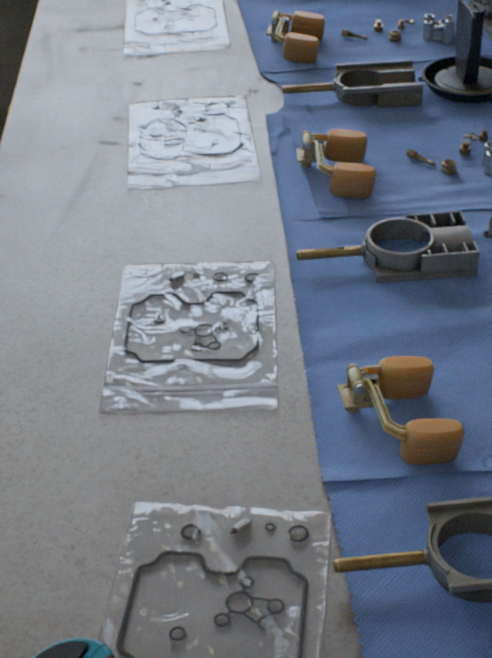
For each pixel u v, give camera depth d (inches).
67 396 21.62
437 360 22.02
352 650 16.56
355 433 20.39
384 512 18.78
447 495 19.04
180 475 19.72
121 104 32.23
